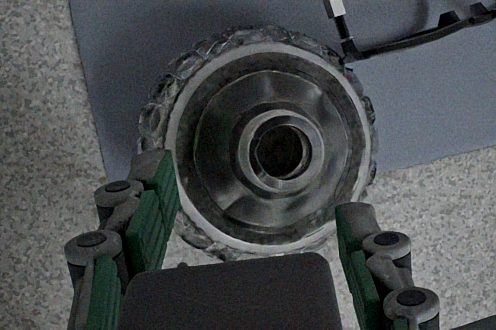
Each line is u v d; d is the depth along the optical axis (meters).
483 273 0.388
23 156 0.346
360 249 0.235
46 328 0.353
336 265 0.374
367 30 0.366
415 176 0.378
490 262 0.388
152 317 0.104
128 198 0.216
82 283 0.179
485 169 0.384
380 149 0.371
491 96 0.379
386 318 0.195
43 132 0.347
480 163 0.383
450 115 0.376
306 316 0.100
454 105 0.376
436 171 0.379
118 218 0.204
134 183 0.224
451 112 0.376
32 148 0.346
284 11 0.358
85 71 0.345
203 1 0.352
